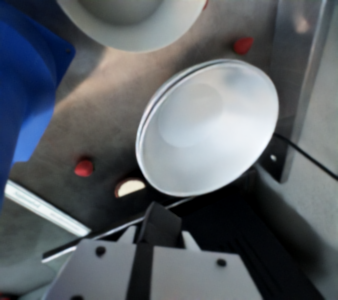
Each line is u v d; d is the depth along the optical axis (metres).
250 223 0.475
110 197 0.418
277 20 0.325
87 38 0.258
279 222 0.573
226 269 0.136
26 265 1.783
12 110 0.149
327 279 0.472
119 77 0.296
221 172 0.373
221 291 0.117
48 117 0.219
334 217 0.391
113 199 0.424
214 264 0.139
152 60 0.299
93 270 0.120
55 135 0.311
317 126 0.355
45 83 0.201
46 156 0.324
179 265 0.134
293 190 0.471
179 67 0.318
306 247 0.502
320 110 0.340
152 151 0.325
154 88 0.323
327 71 0.307
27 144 0.227
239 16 0.306
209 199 0.541
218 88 0.330
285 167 0.437
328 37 0.289
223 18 0.300
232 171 0.368
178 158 0.368
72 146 0.330
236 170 0.366
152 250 0.143
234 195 0.532
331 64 0.298
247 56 0.347
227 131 0.373
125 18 0.258
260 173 0.573
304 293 0.371
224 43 0.321
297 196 0.466
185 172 0.367
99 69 0.282
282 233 0.579
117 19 0.255
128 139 0.358
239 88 0.317
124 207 0.448
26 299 1.974
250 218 0.483
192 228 0.488
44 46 0.219
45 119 0.219
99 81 0.290
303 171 0.422
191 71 0.242
